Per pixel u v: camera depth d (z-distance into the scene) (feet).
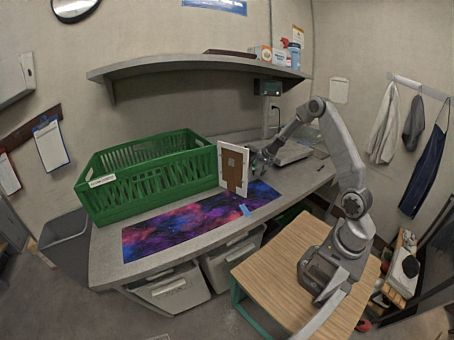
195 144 2.785
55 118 1.351
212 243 1.557
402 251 1.940
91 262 1.137
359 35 2.096
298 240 2.097
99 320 1.945
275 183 2.485
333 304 0.582
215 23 2.175
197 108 3.085
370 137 3.157
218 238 1.602
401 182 2.778
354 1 1.316
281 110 4.408
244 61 2.177
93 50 1.290
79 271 2.017
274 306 1.331
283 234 2.214
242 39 2.662
